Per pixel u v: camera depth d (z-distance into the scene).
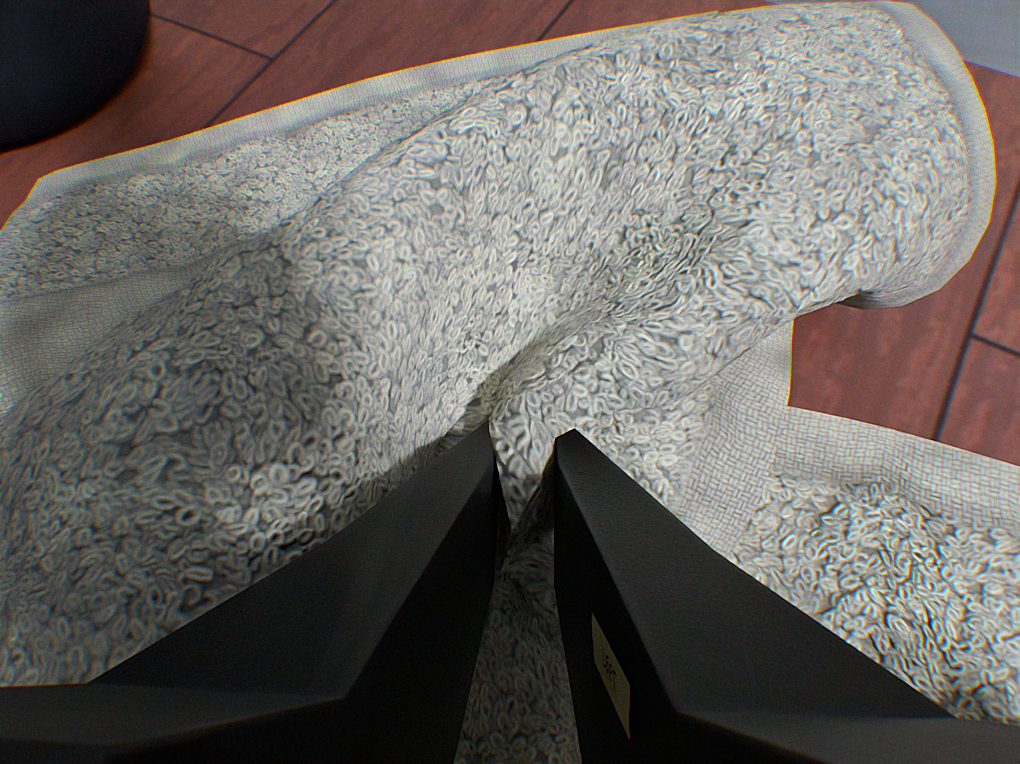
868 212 0.085
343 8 0.211
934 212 0.090
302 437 0.073
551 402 0.084
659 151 0.092
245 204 0.172
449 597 0.067
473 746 0.084
